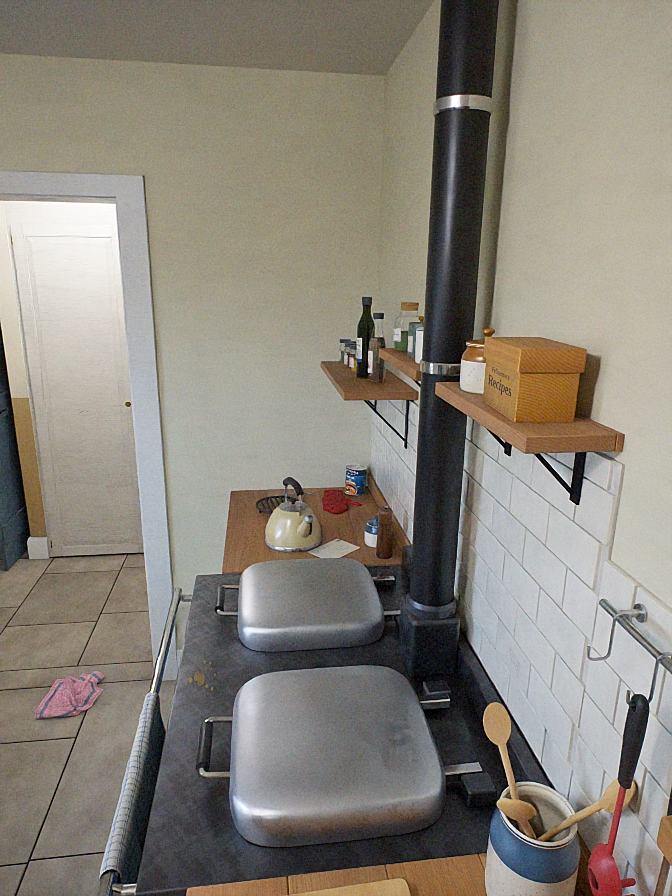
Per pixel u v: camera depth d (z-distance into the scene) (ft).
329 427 8.354
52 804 6.931
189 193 7.298
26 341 11.562
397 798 3.260
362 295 7.910
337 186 7.496
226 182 7.318
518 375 2.769
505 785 3.619
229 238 7.500
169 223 7.362
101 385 11.981
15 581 11.879
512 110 3.717
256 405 8.133
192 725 4.062
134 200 7.187
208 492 8.387
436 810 3.323
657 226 2.408
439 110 3.603
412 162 6.062
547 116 3.280
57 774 7.344
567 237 3.101
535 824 3.053
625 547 2.670
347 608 5.056
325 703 3.920
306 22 5.719
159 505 8.285
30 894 5.929
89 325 11.637
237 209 7.419
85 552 12.901
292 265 7.689
